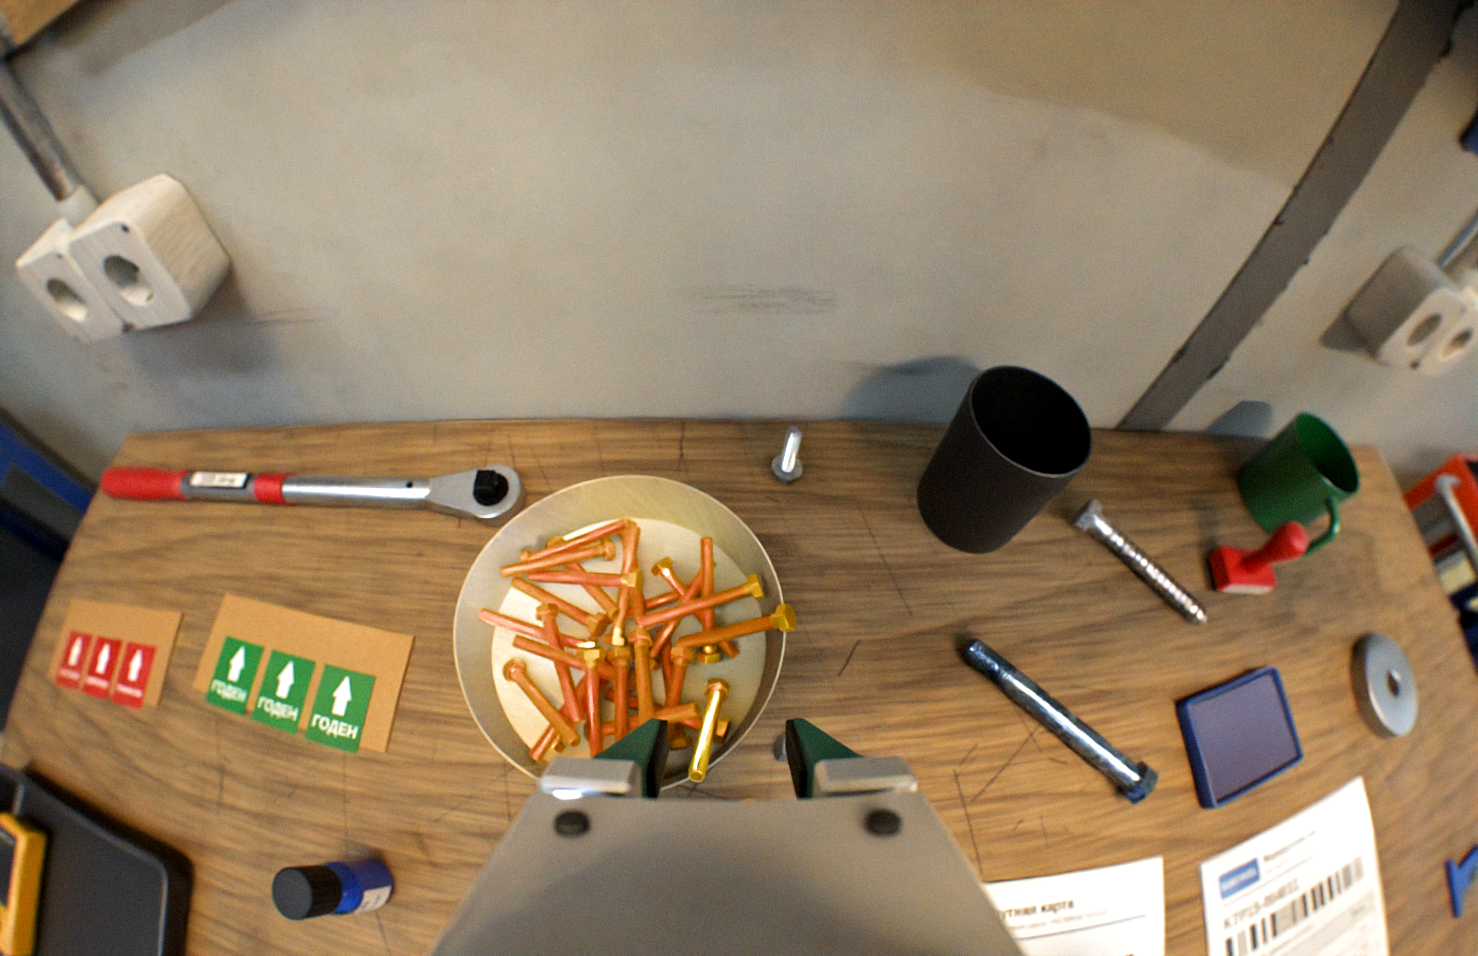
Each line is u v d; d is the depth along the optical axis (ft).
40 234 0.678
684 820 0.272
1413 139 0.456
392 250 0.903
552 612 0.951
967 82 0.645
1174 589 0.992
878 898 0.198
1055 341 1.082
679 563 1.080
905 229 0.881
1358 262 0.730
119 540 1.098
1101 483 1.205
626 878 0.219
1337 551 1.061
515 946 0.167
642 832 0.259
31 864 0.539
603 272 0.978
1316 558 1.054
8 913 0.429
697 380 1.236
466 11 0.563
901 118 0.708
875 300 1.024
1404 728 0.699
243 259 0.870
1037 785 0.840
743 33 0.614
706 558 0.950
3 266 0.706
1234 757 0.782
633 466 1.234
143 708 0.857
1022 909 0.712
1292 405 1.186
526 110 0.703
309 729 0.875
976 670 0.971
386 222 0.849
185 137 0.623
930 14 0.568
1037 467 1.064
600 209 0.862
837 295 1.018
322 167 0.736
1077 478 1.213
